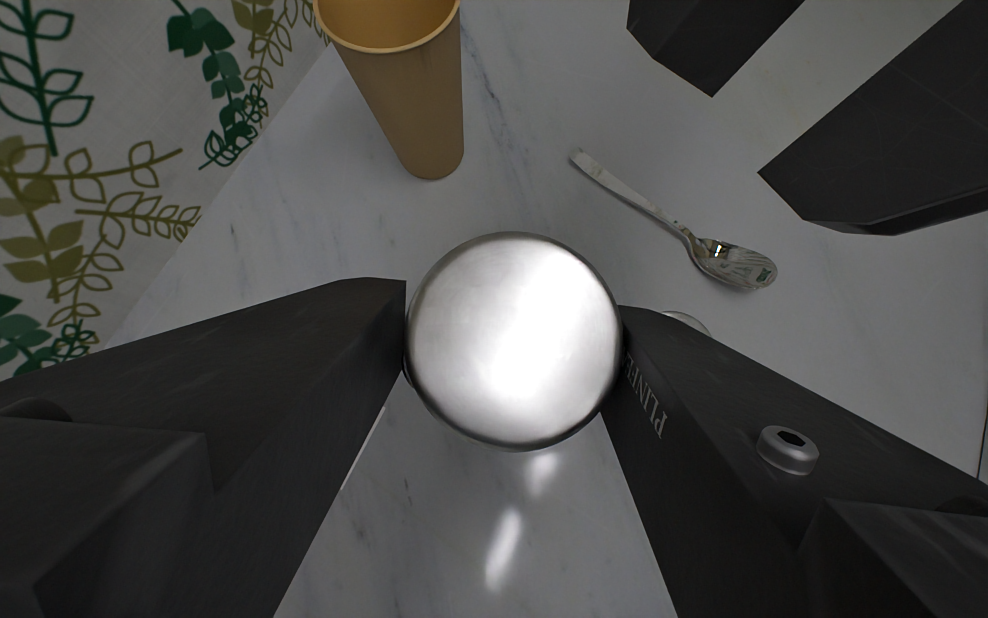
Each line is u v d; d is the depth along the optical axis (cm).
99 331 33.4
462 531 30.1
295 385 5.3
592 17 43.5
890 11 43.1
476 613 28.7
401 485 31.0
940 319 33.9
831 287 34.8
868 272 35.2
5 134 23.7
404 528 30.2
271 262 36.2
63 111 25.7
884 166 5.1
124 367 5.3
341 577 29.4
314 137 39.8
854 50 41.8
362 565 29.6
